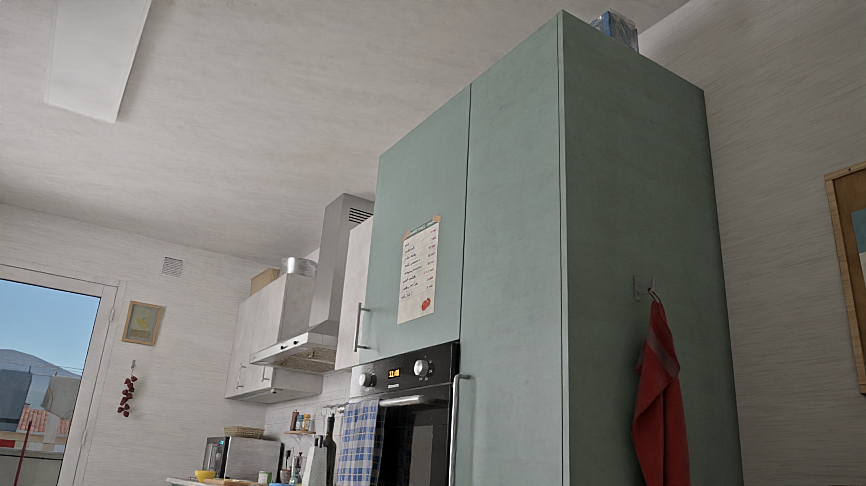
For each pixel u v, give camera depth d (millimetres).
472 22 2177
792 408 1441
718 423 1499
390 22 2202
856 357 1333
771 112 1669
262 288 4410
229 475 3848
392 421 1794
